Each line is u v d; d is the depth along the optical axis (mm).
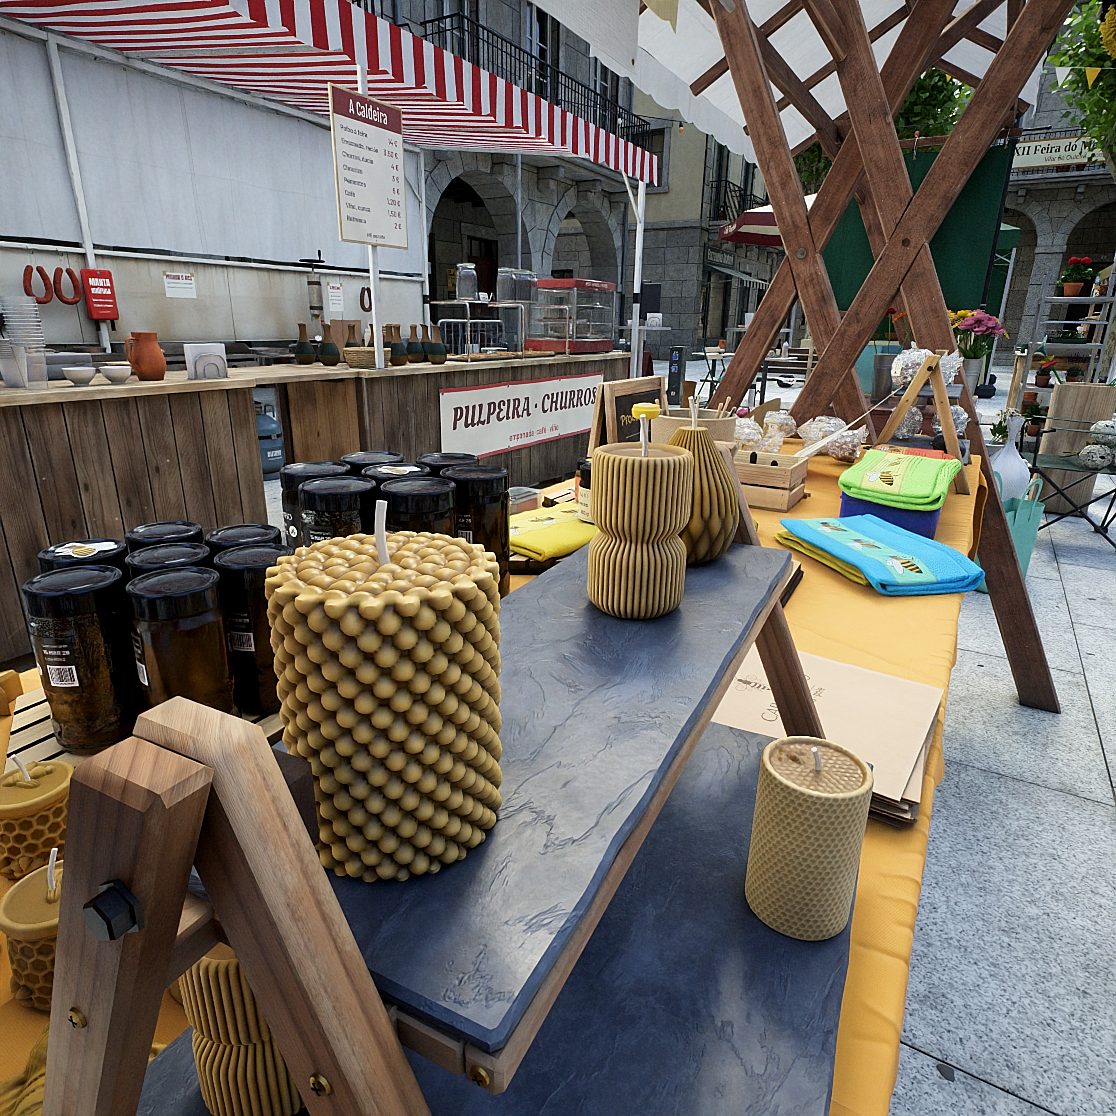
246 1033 237
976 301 4236
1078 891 1461
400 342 3611
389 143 3118
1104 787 1795
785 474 1344
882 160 1995
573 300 4956
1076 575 3335
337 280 5689
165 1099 266
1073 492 4344
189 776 126
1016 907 1419
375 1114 144
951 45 2165
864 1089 336
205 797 130
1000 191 4027
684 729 259
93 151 4039
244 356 4645
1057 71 11694
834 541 1062
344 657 163
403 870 186
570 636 332
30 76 3739
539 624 345
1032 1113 1047
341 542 202
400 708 168
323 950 143
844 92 1999
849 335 2157
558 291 5522
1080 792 1775
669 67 2993
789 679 493
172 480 2576
